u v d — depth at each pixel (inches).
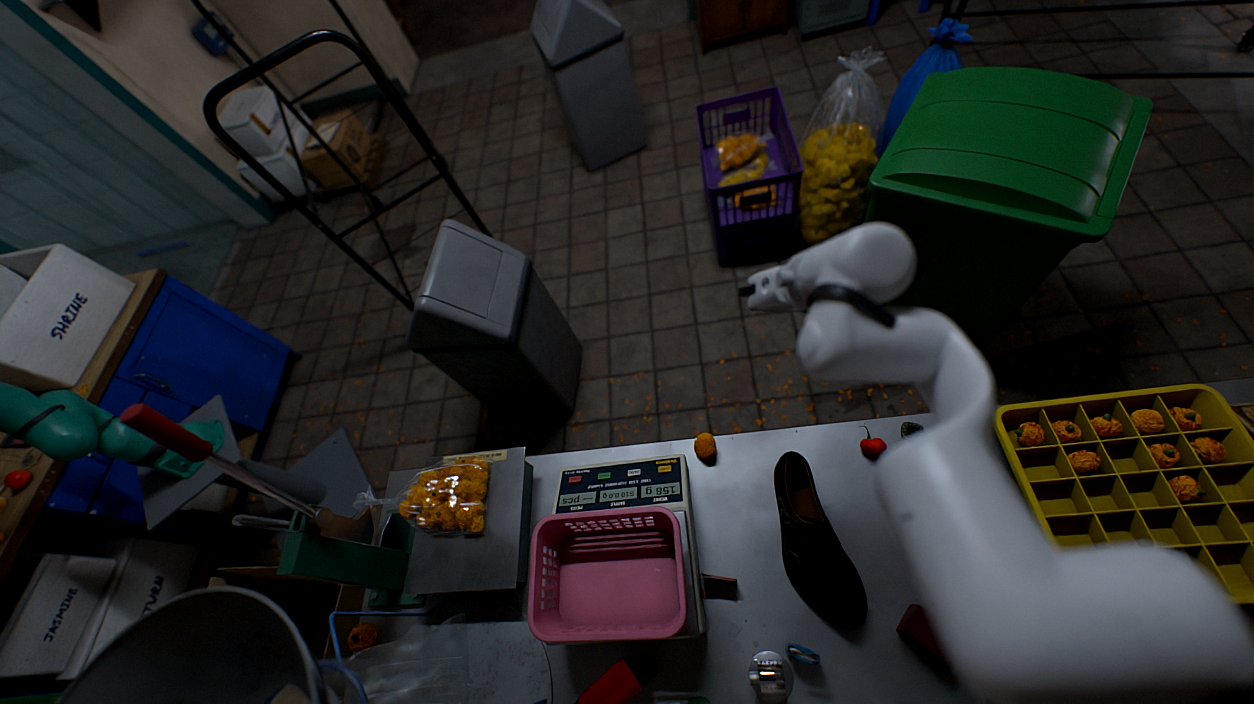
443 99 136.19
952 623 11.43
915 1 109.21
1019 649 10.26
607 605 31.82
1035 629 10.26
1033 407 33.89
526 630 36.13
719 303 83.93
